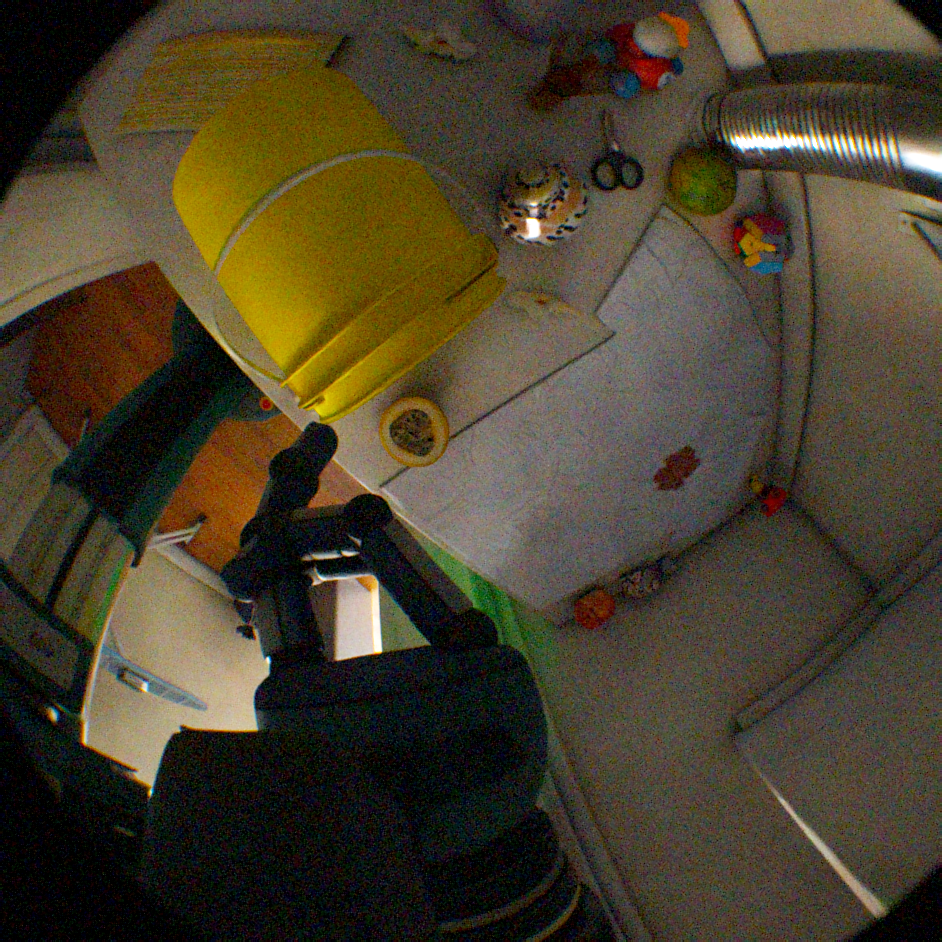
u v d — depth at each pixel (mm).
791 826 254
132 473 337
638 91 201
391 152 113
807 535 654
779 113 150
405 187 142
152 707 593
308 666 63
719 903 181
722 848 293
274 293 133
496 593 954
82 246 187
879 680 161
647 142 256
